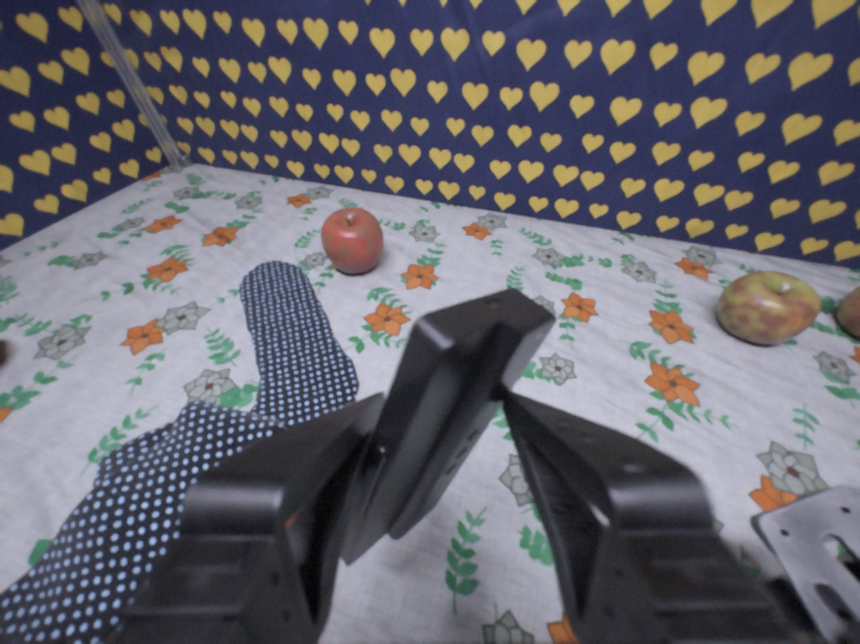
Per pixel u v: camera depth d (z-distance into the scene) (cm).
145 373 31.8
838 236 42.9
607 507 6.6
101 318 36.4
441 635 20.1
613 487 6.5
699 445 28.3
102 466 24.4
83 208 51.1
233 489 6.6
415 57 41.3
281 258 44.1
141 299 38.5
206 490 6.6
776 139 37.7
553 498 10.1
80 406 29.4
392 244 46.8
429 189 53.5
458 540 23.3
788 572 13.7
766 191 41.5
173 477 22.8
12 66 41.5
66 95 46.6
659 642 5.2
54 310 37.0
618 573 6.4
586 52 36.7
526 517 24.4
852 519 13.6
